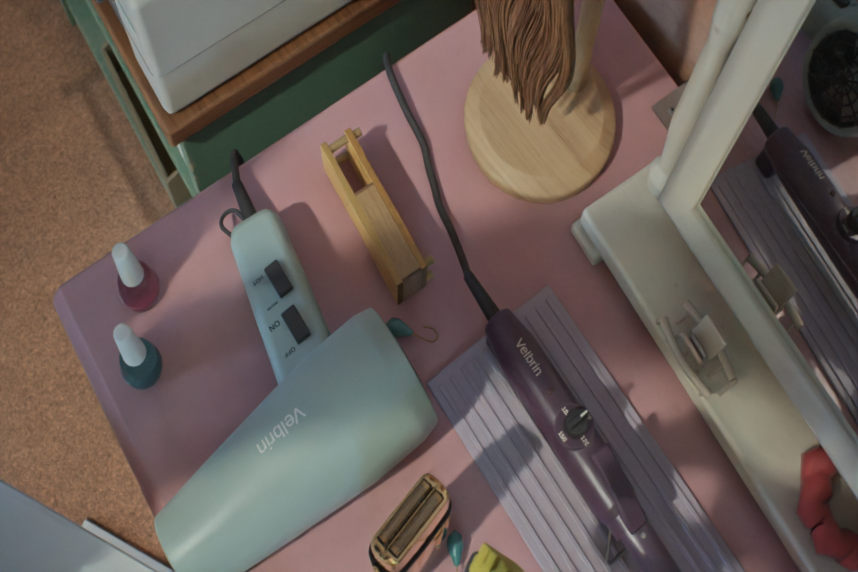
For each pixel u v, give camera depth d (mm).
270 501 642
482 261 779
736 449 704
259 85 950
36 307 1588
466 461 725
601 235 758
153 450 720
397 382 649
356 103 824
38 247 1624
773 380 722
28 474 1497
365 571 696
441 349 753
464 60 842
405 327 747
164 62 855
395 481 718
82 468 1503
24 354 1561
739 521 716
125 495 1491
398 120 820
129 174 1674
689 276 748
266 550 658
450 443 729
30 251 1621
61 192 1659
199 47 870
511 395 738
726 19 598
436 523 616
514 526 710
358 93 828
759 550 709
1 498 681
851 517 689
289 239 743
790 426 710
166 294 762
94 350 745
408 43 1089
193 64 881
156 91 899
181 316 756
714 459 731
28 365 1555
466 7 1112
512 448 724
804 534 684
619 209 765
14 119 1703
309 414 645
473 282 734
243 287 765
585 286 774
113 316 754
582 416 672
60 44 1757
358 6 971
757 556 708
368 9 975
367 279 771
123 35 951
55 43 1757
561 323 759
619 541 705
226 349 748
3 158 1677
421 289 769
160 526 649
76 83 1731
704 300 742
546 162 788
